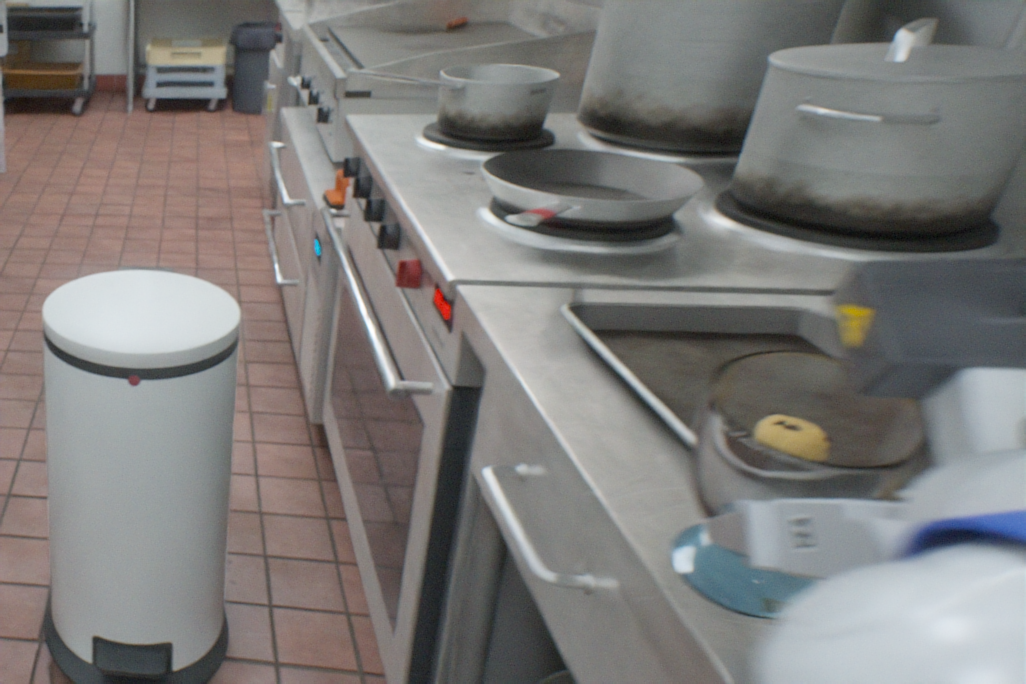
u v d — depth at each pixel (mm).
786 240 1235
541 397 897
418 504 1358
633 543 704
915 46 1249
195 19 6454
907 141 1153
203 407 1524
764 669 287
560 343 998
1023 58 1166
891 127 1155
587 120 1701
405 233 1508
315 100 2650
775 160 1250
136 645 1687
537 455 912
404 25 3046
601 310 1028
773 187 1256
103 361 1475
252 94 5900
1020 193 1286
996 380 363
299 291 2606
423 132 1770
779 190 1249
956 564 273
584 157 1421
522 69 1761
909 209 1177
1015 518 270
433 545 1342
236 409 2612
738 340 996
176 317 1543
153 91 5972
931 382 377
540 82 1623
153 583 1634
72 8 6091
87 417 1533
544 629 1353
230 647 1804
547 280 1153
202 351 1478
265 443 2456
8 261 3690
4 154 4837
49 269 3604
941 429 382
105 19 6535
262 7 6366
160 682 1709
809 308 1007
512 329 1031
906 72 1146
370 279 1753
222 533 1698
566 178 1424
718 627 630
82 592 1692
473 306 1087
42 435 2505
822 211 1216
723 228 1298
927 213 1176
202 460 1567
